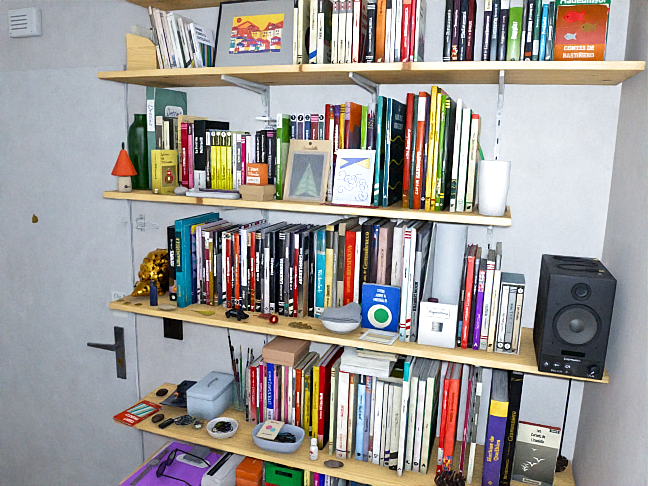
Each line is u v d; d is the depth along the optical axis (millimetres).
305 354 1684
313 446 1482
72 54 1848
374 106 1336
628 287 1096
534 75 1198
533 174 1419
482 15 1391
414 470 1439
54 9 1842
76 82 1839
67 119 1880
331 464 1454
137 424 1646
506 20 1215
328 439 1589
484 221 1194
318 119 1395
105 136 1836
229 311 1493
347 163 1372
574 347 1132
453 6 1254
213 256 1571
